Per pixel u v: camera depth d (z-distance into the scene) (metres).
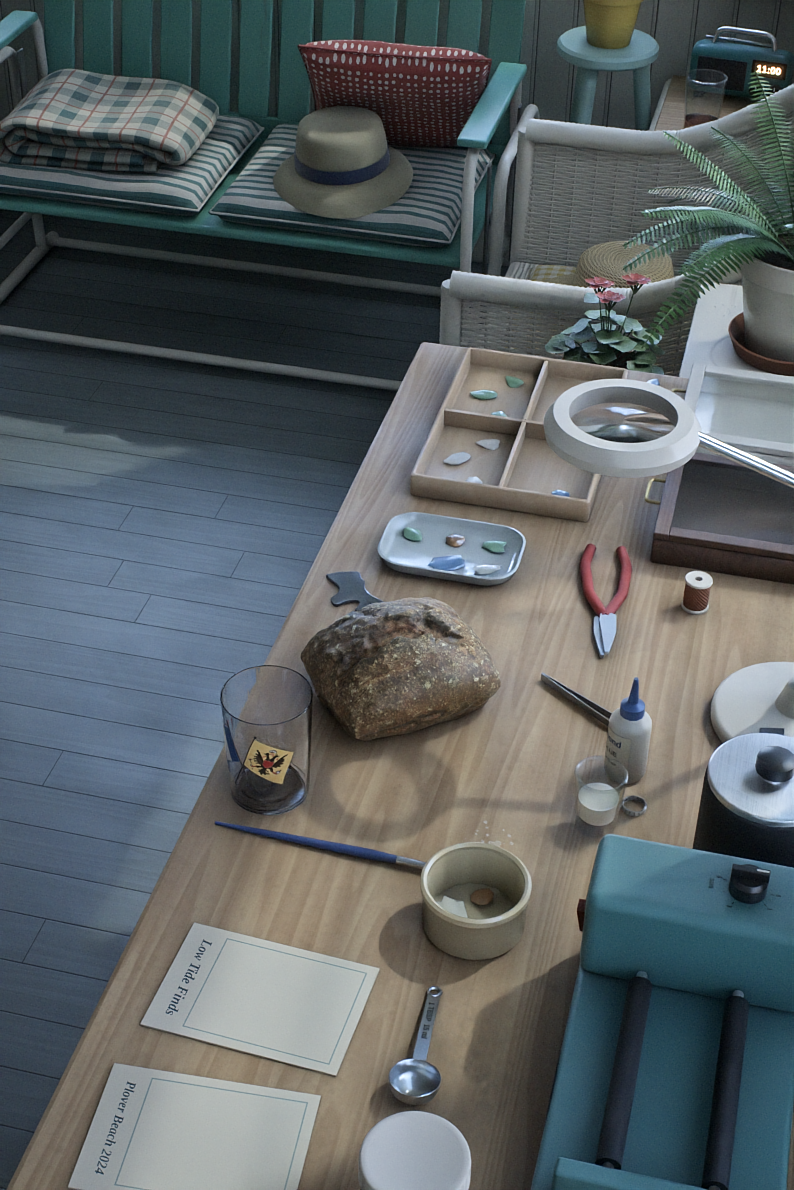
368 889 1.486
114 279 3.960
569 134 3.122
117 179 3.427
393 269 4.024
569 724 1.658
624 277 2.470
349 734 1.629
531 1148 1.284
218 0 3.638
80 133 3.407
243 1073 1.333
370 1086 1.325
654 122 3.411
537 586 1.831
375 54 3.293
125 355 3.687
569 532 1.910
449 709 1.629
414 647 1.614
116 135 3.398
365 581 1.832
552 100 3.808
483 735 1.644
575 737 1.644
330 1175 1.263
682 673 1.721
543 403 2.115
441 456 2.017
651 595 1.822
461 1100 1.317
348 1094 1.319
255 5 3.624
